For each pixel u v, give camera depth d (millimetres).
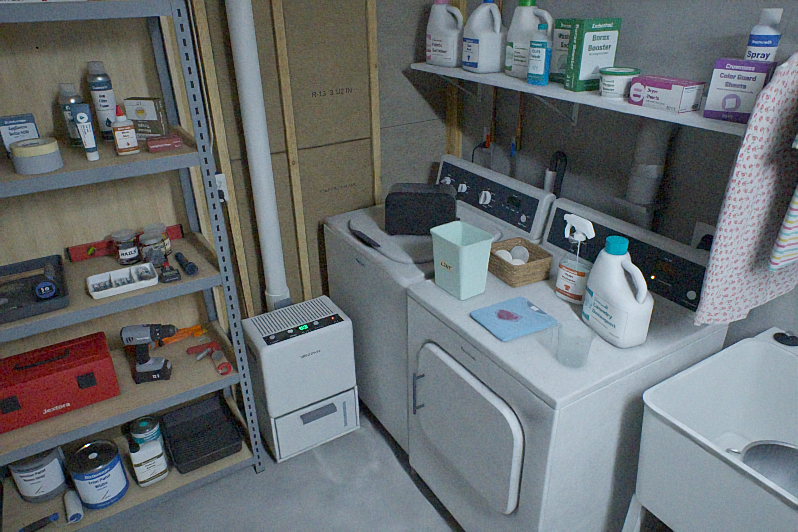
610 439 1596
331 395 2371
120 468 2130
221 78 2139
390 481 2322
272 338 2157
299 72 2277
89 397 1976
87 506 2105
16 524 2063
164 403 2020
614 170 2087
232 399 2644
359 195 2653
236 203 2364
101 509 2111
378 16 2445
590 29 1721
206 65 2082
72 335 2196
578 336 1617
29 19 1412
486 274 1819
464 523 1979
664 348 1560
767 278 1397
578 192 2262
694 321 1336
